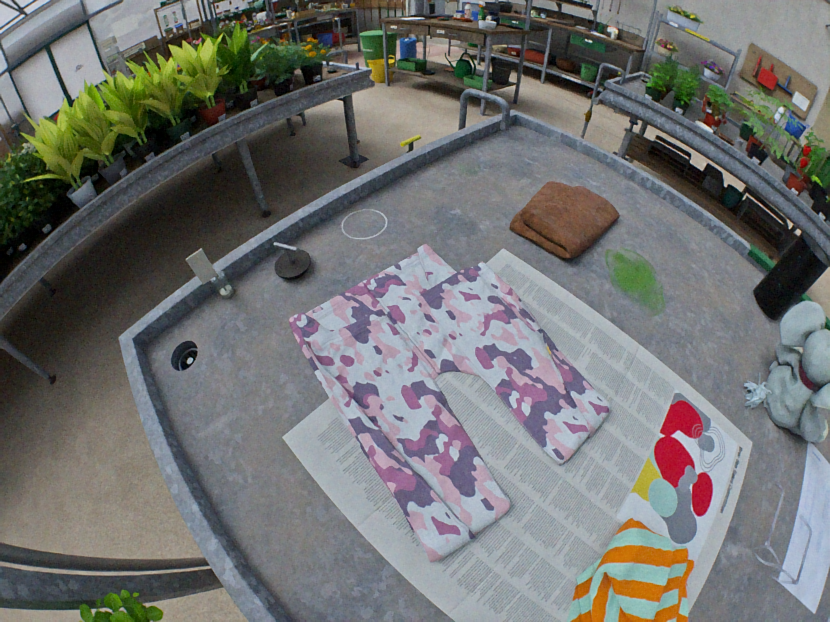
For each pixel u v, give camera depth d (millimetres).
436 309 478
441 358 434
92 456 911
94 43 2684
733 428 330
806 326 265
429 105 2780
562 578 259
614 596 222
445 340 450
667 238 588
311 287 516
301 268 520
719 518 256
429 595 261
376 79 3290
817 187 848
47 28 1820
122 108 863
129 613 175
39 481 768
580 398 374
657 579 209
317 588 264
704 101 1306
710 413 352
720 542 235
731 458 303
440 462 348
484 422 381
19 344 1232
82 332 1304
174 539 779
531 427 370
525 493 326
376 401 395
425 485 324
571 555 274
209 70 1068
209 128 1186
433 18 2521
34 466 804
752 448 303
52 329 1314
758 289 465
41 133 624
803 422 249
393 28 2572
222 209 1866
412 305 487
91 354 1221
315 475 345
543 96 3124
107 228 1897
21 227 739
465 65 2621
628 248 564
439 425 375
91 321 1350
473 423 381
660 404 374
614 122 2806
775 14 1024
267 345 452
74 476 837
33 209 748
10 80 1782
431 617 245
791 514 211
